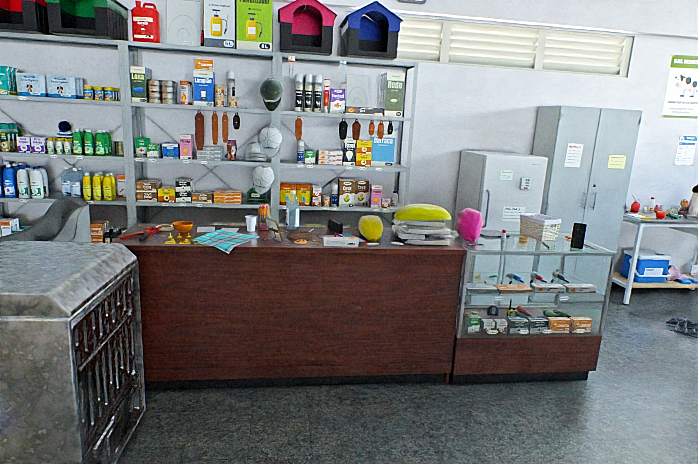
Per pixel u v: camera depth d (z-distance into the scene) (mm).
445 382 3176
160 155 4078
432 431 2673
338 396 2962
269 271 2808
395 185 4712
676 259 5373
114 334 2202
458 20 4442
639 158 5024
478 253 2939
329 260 2836
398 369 3070
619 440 2684
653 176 5095
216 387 2978
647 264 4864
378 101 4508
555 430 2742
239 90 4312
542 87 4701
